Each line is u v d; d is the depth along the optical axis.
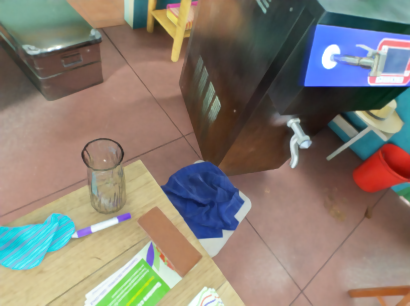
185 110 1.781
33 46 1.246
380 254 1.586
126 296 0.486
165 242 0.530
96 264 0.503
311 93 0.732
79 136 1.445
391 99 0.921
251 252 1.361
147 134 1.583
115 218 0.546
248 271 1.302
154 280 0.514
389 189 1.929
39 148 1.342
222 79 1.134
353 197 1.782
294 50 0.706
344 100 0.826
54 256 0.490
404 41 0.768
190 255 0.527
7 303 0.435
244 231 1.415
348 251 1.533
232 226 0.922
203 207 0.917
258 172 1.666
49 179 1.272
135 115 1.636
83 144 1.425
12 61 1.593
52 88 1.453
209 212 0.915
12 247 0.475
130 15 2.043
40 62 1.287
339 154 1.985
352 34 0.680
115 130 1.533
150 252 0.540
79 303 0.463
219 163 1.267
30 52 1.221
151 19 2.041
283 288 1.306
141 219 0.544
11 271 0.460
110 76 1.755
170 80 1.901
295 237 1.484
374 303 1.400
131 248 0.537
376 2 0.735
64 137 1.416
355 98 0.835
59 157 1.347
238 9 0.949
